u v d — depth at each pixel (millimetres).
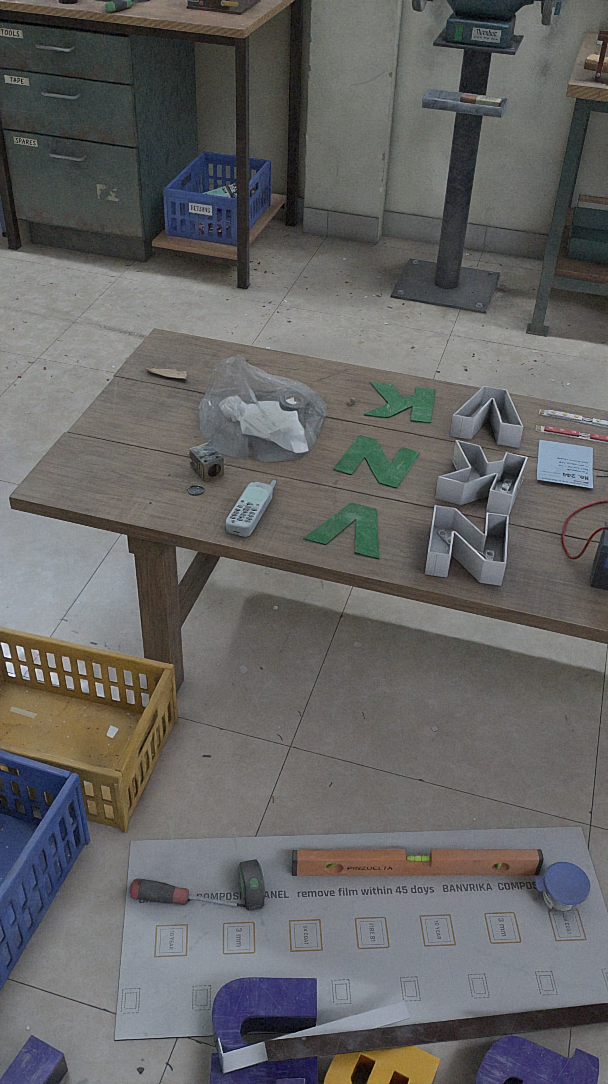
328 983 1677
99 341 3262
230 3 3108
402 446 2000
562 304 3574
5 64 3339
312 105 3659
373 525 1805
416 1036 1561
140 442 1979
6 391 3017
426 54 3518
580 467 1967
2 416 2916
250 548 1750
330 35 3494
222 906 1775
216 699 2138
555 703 2163
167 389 2129
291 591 2400
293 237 3923
